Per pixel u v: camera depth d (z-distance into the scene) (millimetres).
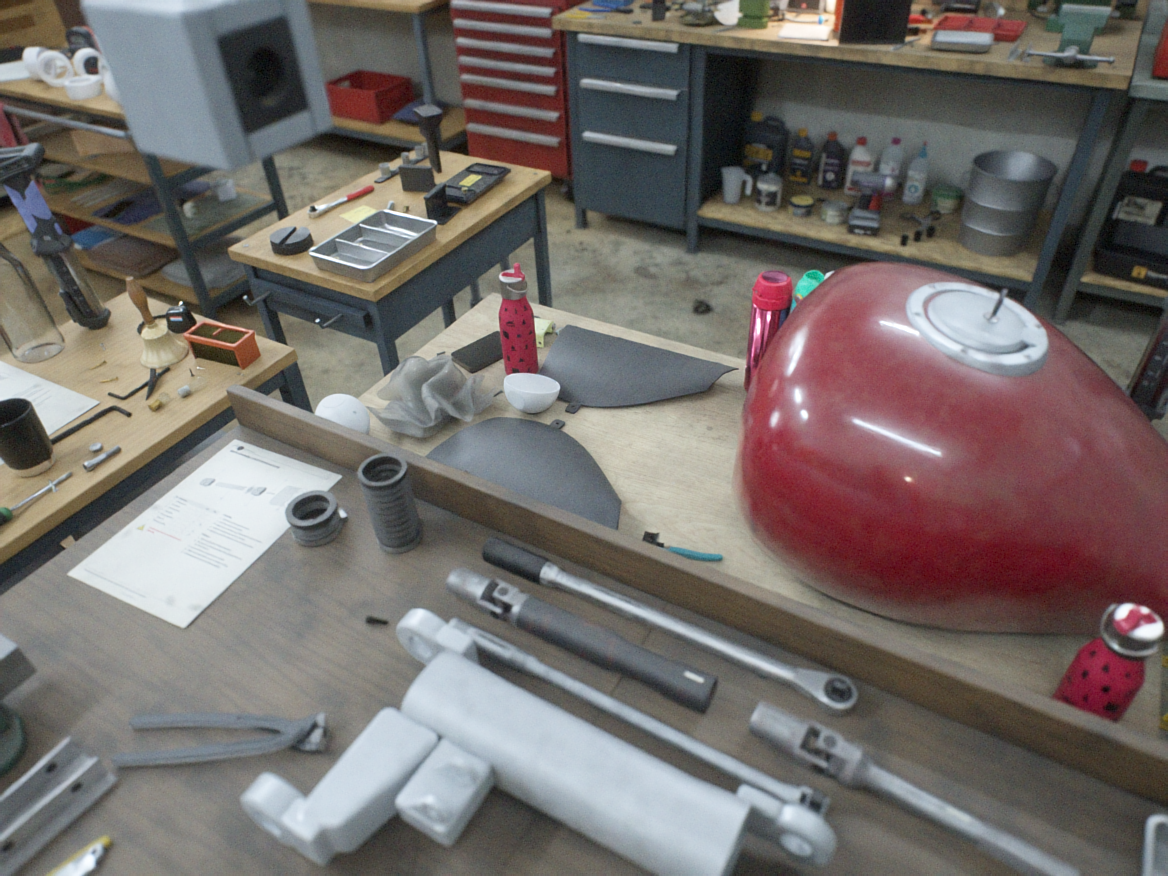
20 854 779
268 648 956
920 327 952
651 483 1308
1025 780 801
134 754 846
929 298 1003
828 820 778
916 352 932
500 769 763
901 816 779
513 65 3624
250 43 586
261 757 850
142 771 843
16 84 2965
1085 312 3068
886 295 1007
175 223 2904
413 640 910
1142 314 3043
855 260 3447
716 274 3399
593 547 997
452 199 1979
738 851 749
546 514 1011
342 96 4356
